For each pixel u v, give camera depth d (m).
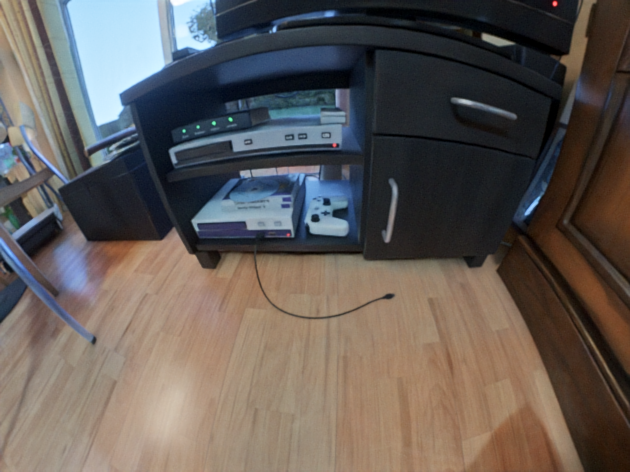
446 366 0.274
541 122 0.193
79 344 0.259
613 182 0.106
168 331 0.340
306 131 0.301
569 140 0.176
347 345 0.328
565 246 0.215
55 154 0.893
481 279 0.409
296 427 0.222
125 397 0.208
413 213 0.334
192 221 0.425
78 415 0.139
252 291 0.430
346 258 0.499
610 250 0.119
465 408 0.209
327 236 0.445
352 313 0.380
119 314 0.355
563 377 0.158
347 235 0.444
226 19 0.225
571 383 0.137
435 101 0.218
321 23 0.168
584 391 0.109
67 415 0.128
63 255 0.556
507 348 0.268
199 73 0.213
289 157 0.316
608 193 0.117
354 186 0.492
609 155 0.105
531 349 0.248
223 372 0.287
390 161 0.281
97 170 0.413
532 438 0.126
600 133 0.111
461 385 0.241
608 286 0.119
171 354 0.300
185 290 0.430
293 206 0.439
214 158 0.330
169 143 0.330
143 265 0.500
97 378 0.215
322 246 0.426
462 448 0.160
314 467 0.173
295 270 0.476
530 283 0.297
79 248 0.595
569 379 0.144
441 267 0.454
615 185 0.104
